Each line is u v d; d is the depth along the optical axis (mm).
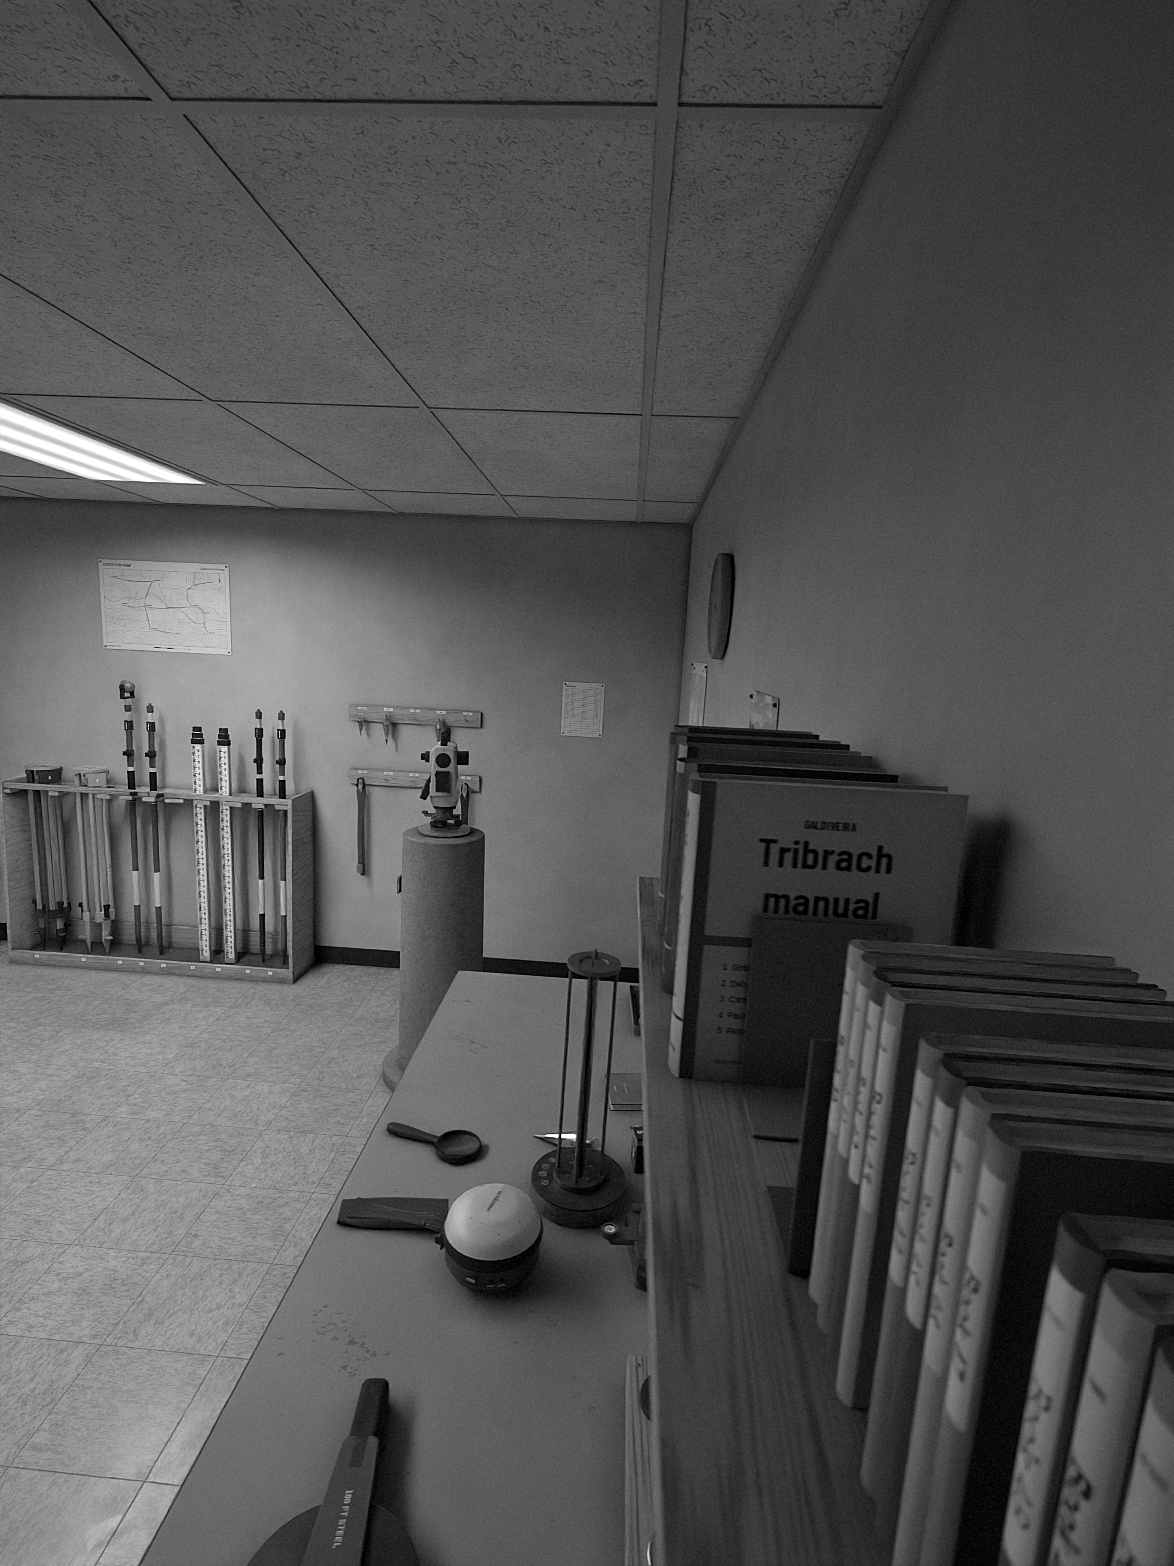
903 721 765
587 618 3978
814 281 1308
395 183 1099
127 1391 1881
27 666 4212
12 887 4165
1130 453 435
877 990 320
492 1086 1638
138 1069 3252
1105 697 444
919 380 777
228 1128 2895
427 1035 1837
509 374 1852
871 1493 296
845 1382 332
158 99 942
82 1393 1871
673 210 1132
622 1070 1725
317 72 890
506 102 922
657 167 1027
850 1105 347
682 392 1919
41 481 3561
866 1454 299
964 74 707
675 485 2983
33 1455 1726
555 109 926
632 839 4167
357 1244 1194
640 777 4106
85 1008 3747
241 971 4119
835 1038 563
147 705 4208
